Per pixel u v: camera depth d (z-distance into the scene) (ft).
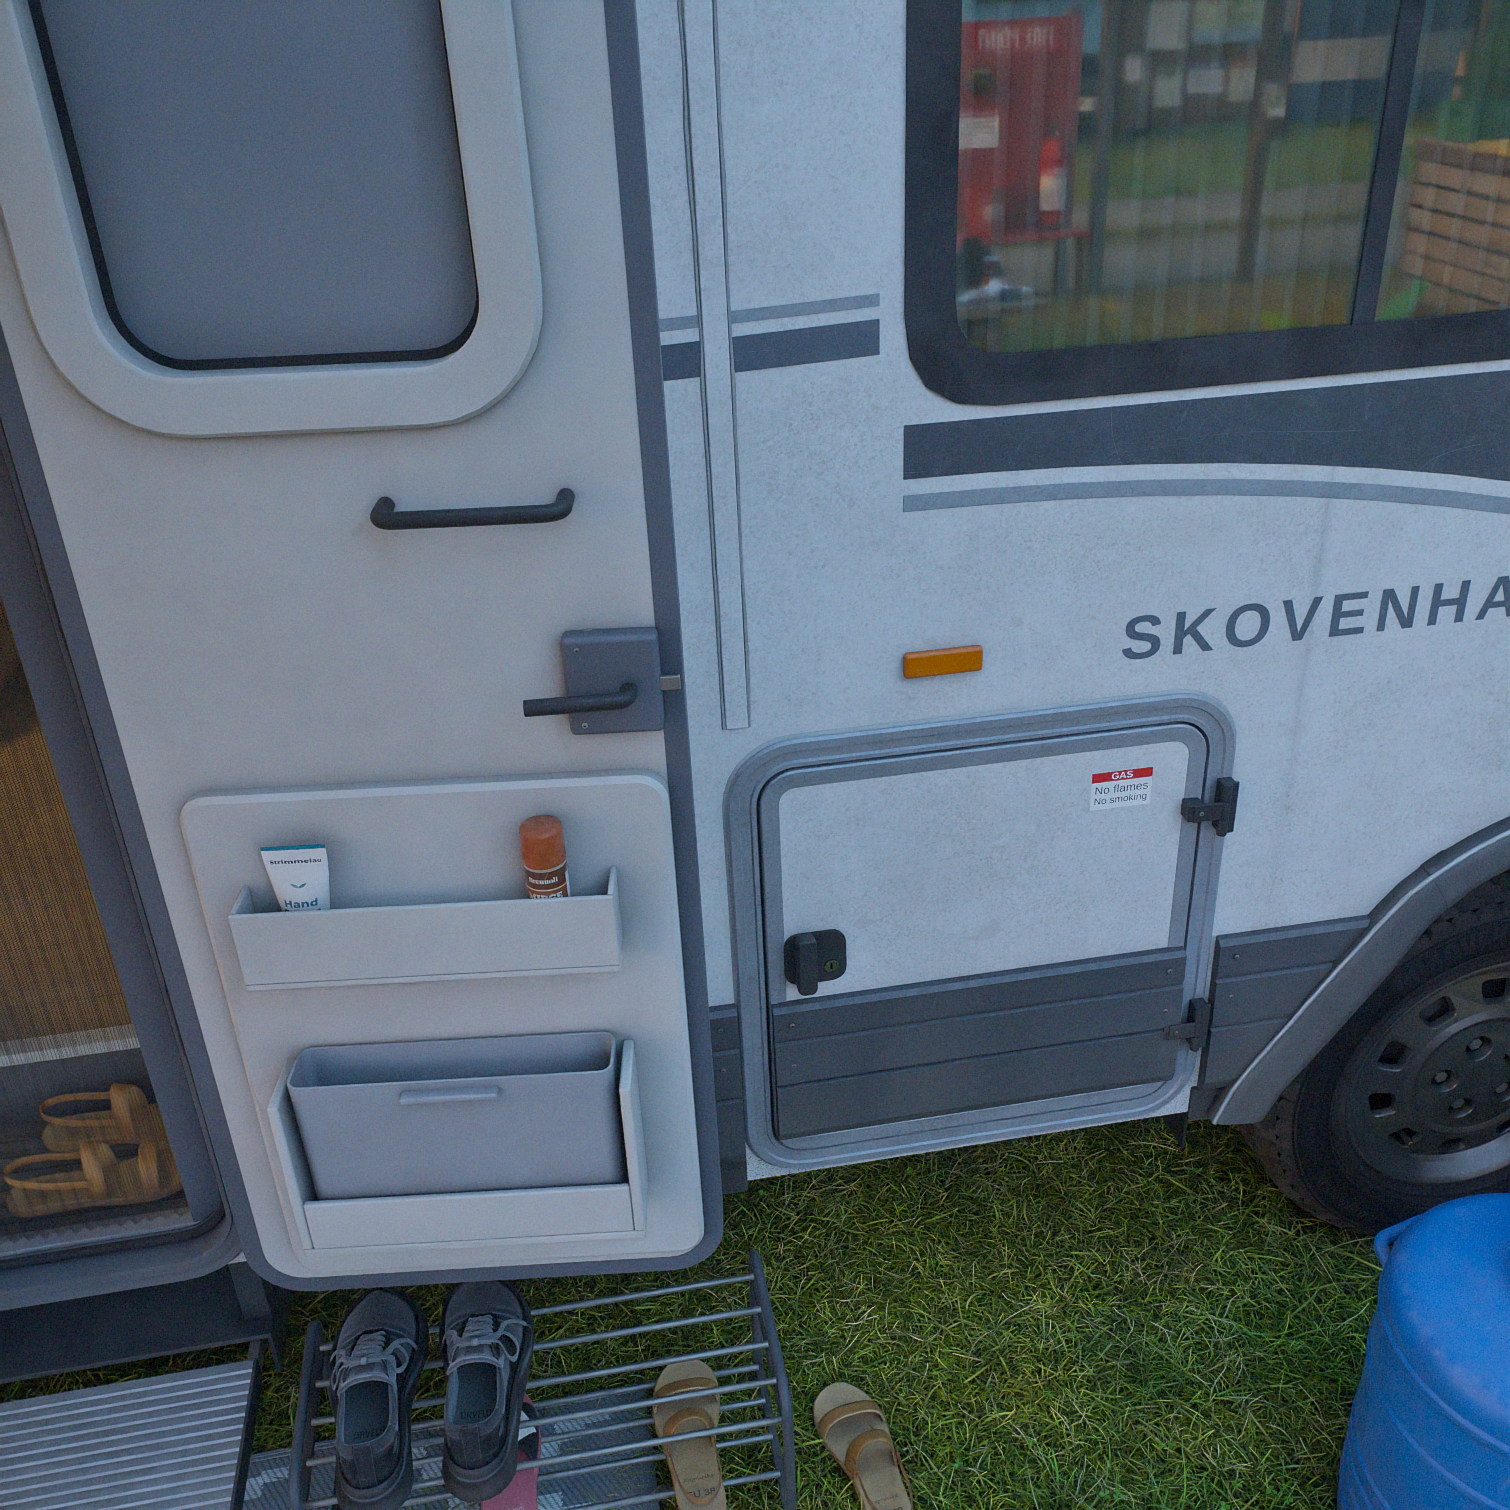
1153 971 6.092
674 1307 7.377
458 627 4.484
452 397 4.097
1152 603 5.374
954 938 5.897
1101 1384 6.915
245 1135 5.411
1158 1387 6.878
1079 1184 8.025
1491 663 5.763
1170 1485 6.427
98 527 4.296
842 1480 6.534
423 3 3.748
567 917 4.705
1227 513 5.257
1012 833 5.707
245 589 4.402
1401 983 6.714
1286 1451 6.541
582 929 4.729
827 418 4.837
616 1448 5.846
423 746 4.674
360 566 4.380
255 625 4.458
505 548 4.369
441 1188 5.184
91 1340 6.339
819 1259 7.635
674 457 4.808
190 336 4.118
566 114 3.815
